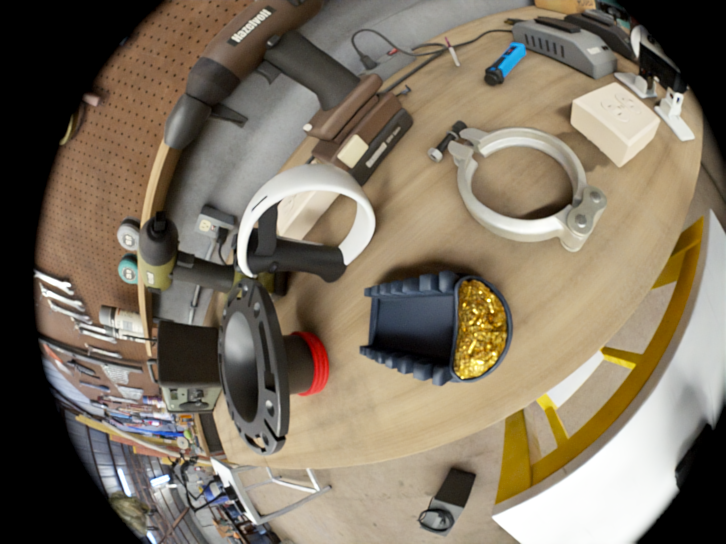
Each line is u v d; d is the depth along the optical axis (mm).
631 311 81
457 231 172
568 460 77
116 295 265
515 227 124
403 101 247
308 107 340
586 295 107
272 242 157
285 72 118
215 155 304
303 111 343
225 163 335
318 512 1209
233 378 180
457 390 146
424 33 254
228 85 87
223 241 407
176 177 270
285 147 394
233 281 254
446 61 223
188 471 3603
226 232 419
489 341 100
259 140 344
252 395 173
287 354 183
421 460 938
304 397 233
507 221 127
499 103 165
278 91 275
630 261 86
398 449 158
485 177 165
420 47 251
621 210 92
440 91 214
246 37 57
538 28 82
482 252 158
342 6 152
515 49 133
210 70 61
